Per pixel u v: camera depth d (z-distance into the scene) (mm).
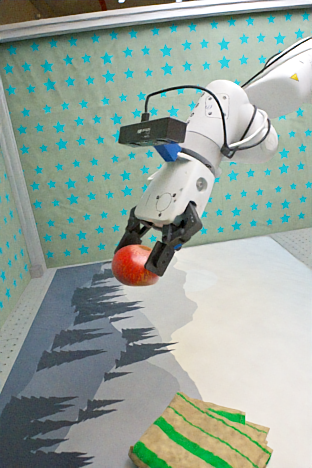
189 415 527
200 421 515
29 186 1204
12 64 1084
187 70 1143
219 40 1124
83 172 1208
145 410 588
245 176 1270
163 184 493
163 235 452
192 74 1148
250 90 624
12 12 3011
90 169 1208
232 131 505
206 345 740
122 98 1149
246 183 1278
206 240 1330
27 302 1050
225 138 483
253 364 663
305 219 1345
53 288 1120
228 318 827
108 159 1204
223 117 466
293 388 591
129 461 497
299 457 468
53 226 1255
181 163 487
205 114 492
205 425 507
